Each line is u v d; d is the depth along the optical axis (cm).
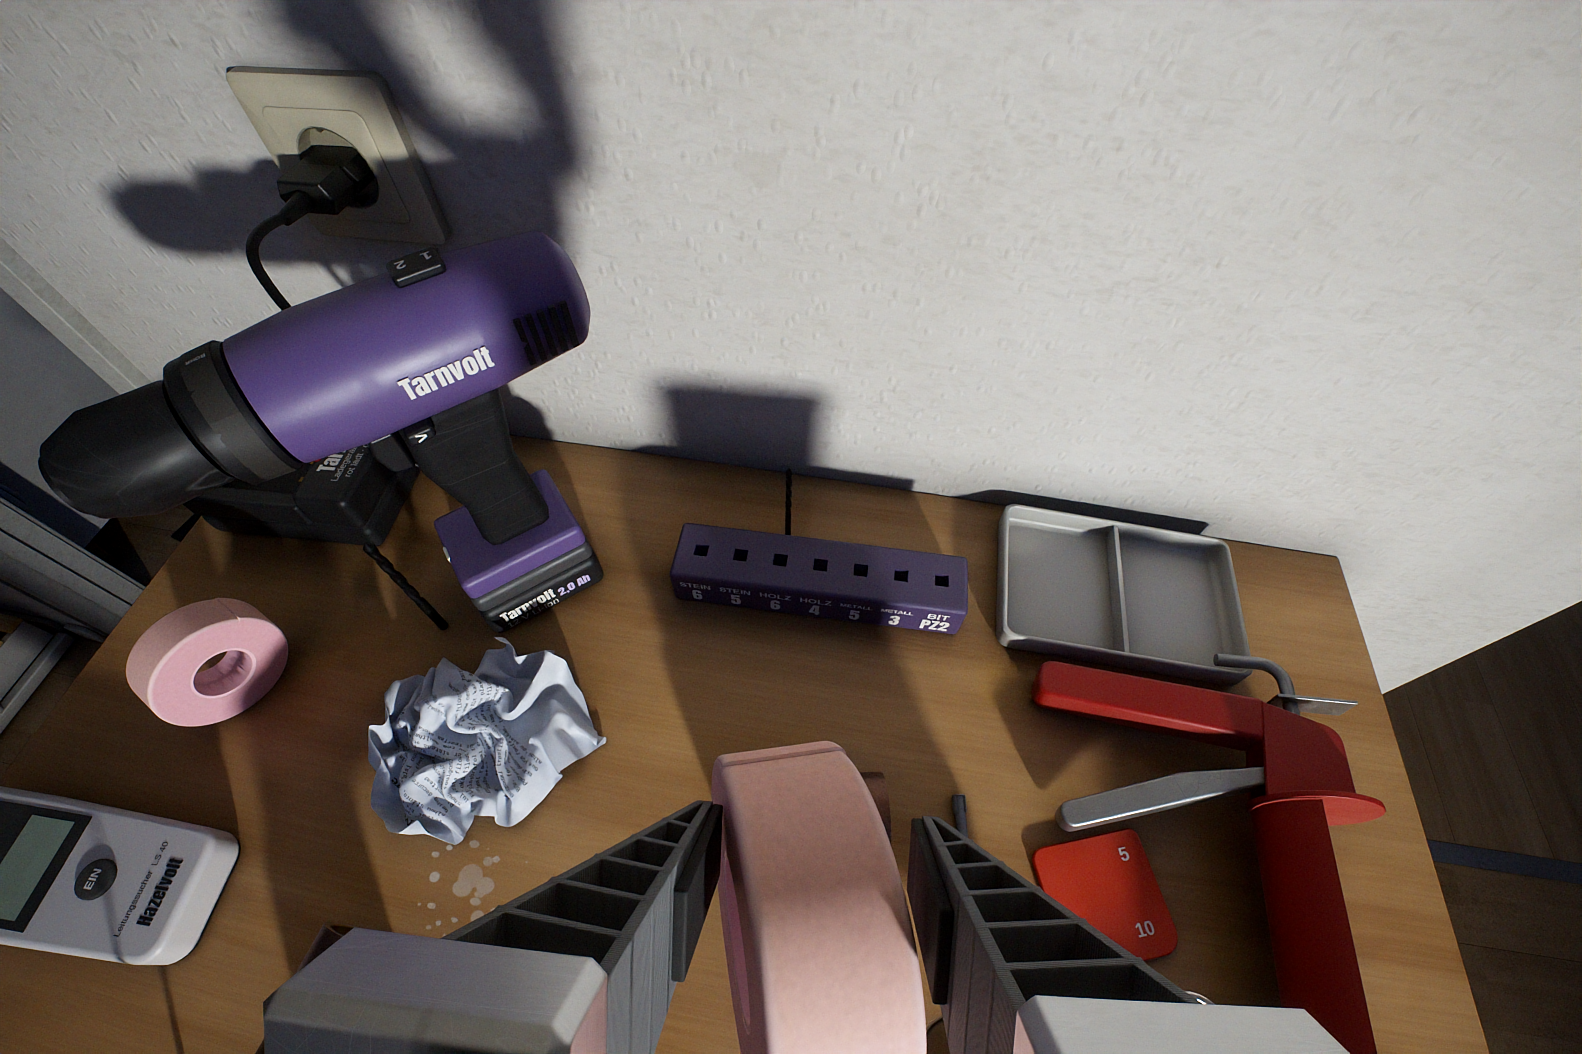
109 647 38.3
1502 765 121.6
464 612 39.9
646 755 35.3
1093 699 34.4
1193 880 32.0
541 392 43.5
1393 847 32.7
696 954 30.2
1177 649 38.6
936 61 23.7
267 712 36.2
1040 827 33.4
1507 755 122.6
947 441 40.7
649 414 43.6
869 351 36.0
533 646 38.7
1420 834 33.0
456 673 35.0
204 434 21.6
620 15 24.2
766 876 9.8
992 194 27.5
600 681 37.6
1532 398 30.3
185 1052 27.5
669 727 36.2
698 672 38.0
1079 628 39.3
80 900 28.7
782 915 9.5
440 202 32.4
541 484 37.8
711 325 36.4
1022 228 28.6
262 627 34.7
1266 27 20.9
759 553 38.8
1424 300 27.5
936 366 36.0
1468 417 31.9
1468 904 108.3
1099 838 32.7
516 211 32.2
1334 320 29.1
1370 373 31.0
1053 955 7.7
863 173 27.8
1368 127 22.7
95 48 28.2
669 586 41.0
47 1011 28.2
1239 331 30.6
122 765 34.4
